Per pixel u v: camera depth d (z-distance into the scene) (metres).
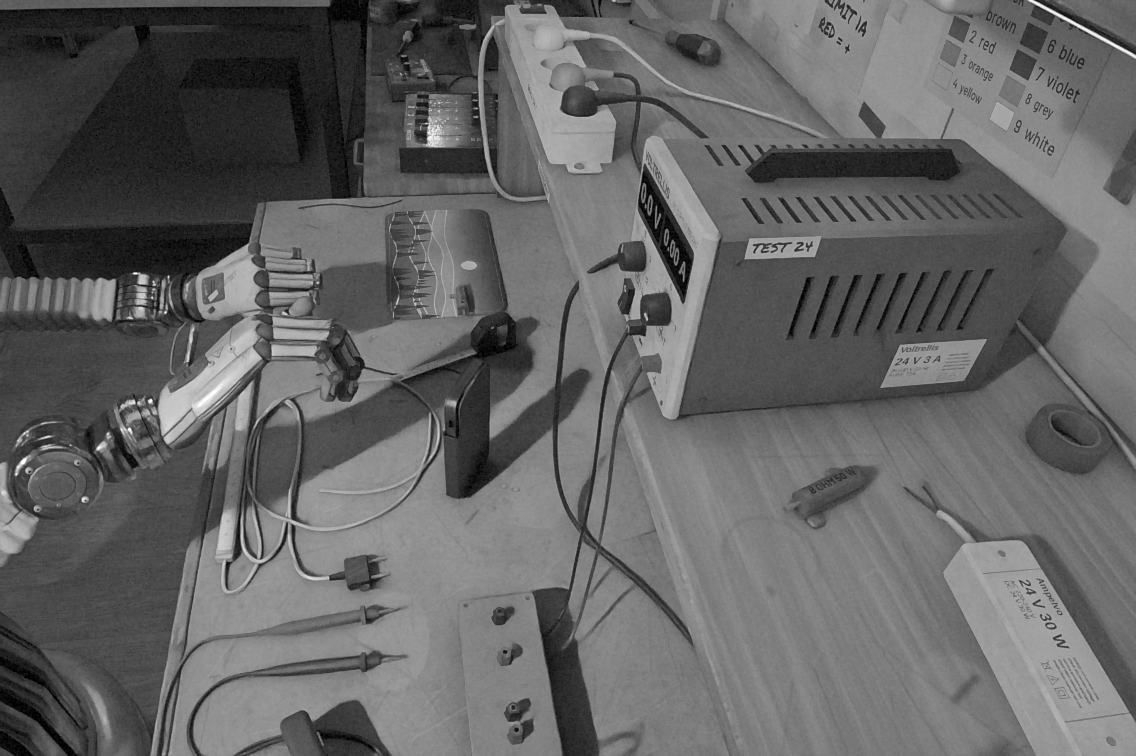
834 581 0.449
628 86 0.978
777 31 1.045
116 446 0.609
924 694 0.399
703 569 0.449
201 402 0.629
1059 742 0.361
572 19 1.160
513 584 0.777
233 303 0.916
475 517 0.835
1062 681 0.376
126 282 0.954
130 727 1.189
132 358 2.136
